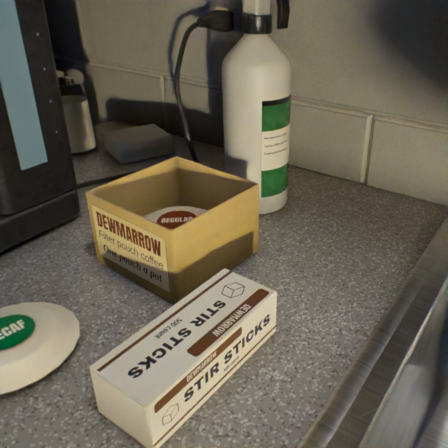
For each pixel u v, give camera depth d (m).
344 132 0.723
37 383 0.386
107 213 0.486
